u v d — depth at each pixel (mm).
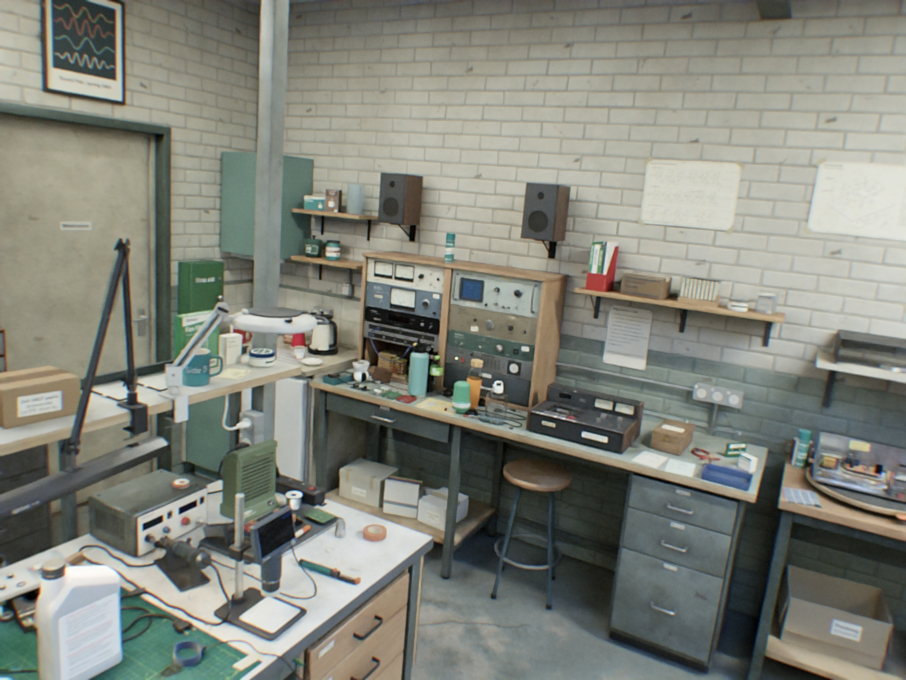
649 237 3175
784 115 2834
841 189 2766
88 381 1300
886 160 2681
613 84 3159
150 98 3559
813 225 2835
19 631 1417
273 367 2104
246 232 4005
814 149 2800
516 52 3362
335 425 3844
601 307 3335
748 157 2923
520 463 3234
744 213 2962
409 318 3532
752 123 2897
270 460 2048
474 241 3622
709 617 2664
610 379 3366
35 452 2775
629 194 3192
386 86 3751
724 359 3089
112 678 1311
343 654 1701
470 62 3488
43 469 2818
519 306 3220
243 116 4134
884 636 2531
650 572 2757
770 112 2858
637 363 3284
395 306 3566
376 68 3764
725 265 3034
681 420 3222
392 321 3587
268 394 2276
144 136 3660
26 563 1572
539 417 2943
